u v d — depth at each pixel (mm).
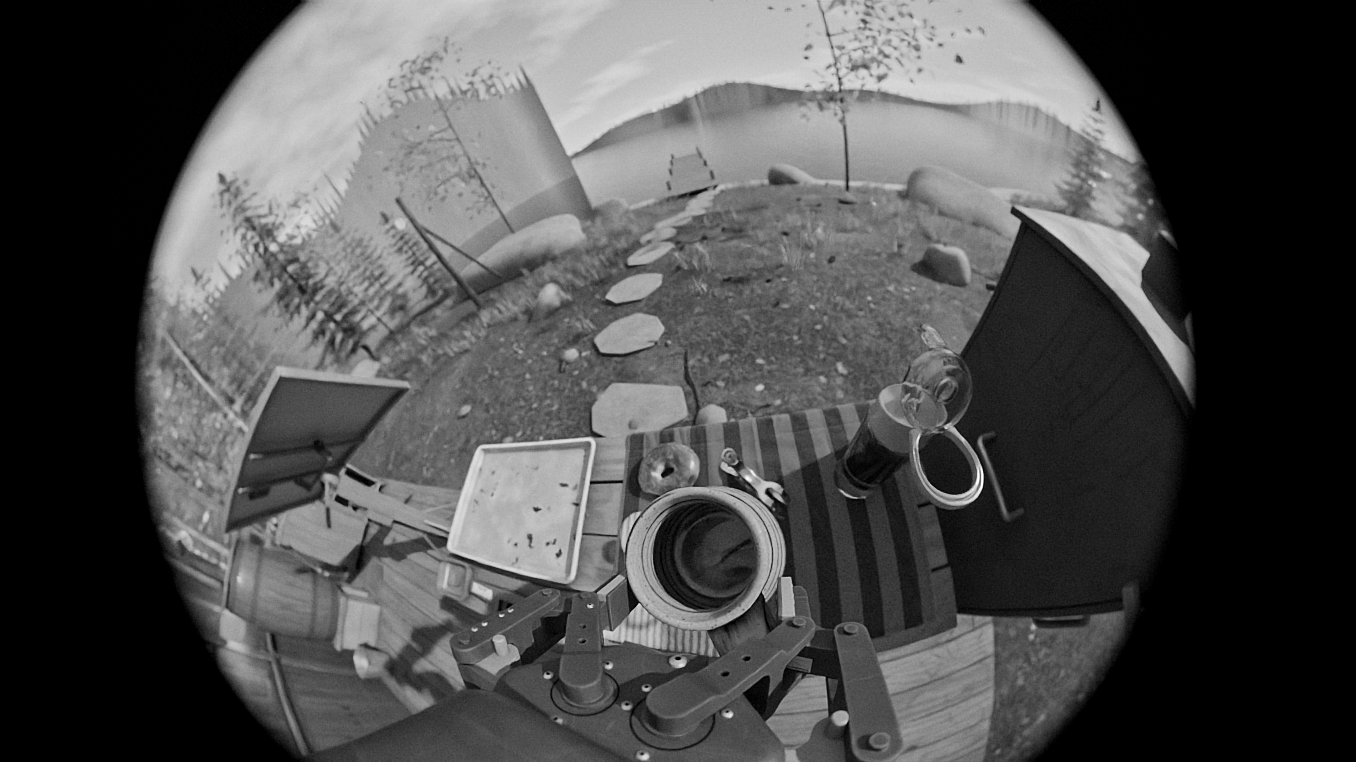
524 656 74
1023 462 175
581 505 452
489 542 471
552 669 57
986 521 231
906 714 304
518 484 541
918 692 341
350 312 3969
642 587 124
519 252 4090
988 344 236
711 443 473
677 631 302
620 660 65
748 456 438
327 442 634
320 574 763
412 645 831
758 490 370
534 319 2508
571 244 4152
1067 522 86
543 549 436
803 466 398
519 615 83
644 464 460
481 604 388
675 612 115
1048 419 137
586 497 462
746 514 124
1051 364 130
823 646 62
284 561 530
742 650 61
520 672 53
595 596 105
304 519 919
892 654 478
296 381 376
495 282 4372
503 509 512
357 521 1378
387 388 813
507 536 470
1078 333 87
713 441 474
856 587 269
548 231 4220
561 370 1800
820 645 63
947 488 344
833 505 348
